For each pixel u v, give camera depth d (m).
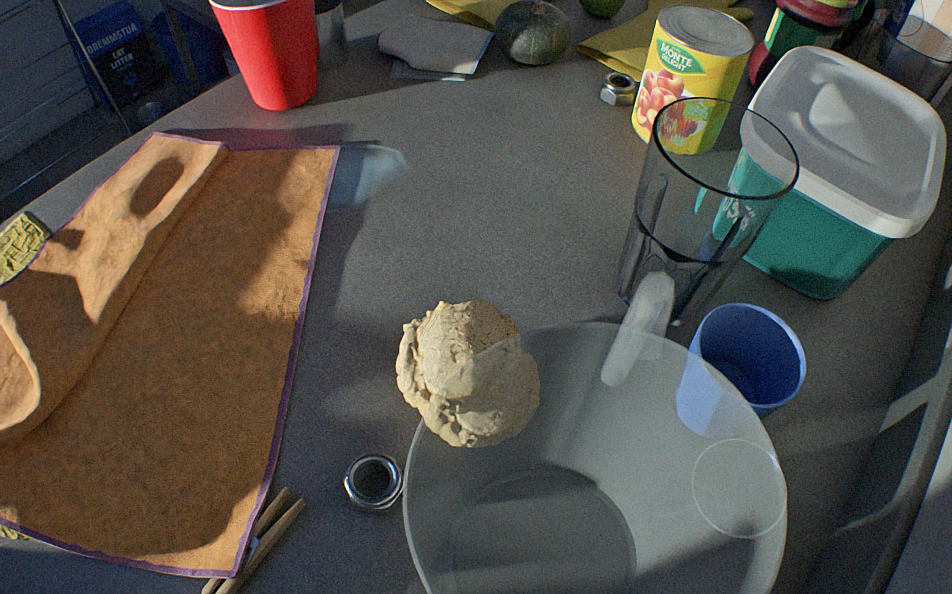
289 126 0.476
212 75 2.010
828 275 0.350
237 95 0.504
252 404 0.328
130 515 0.285
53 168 1.778
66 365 0.324
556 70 0.525
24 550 0.270
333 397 0.334
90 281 0.369
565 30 0.501
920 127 0.340
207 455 0.308
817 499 0.294
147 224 0.394
